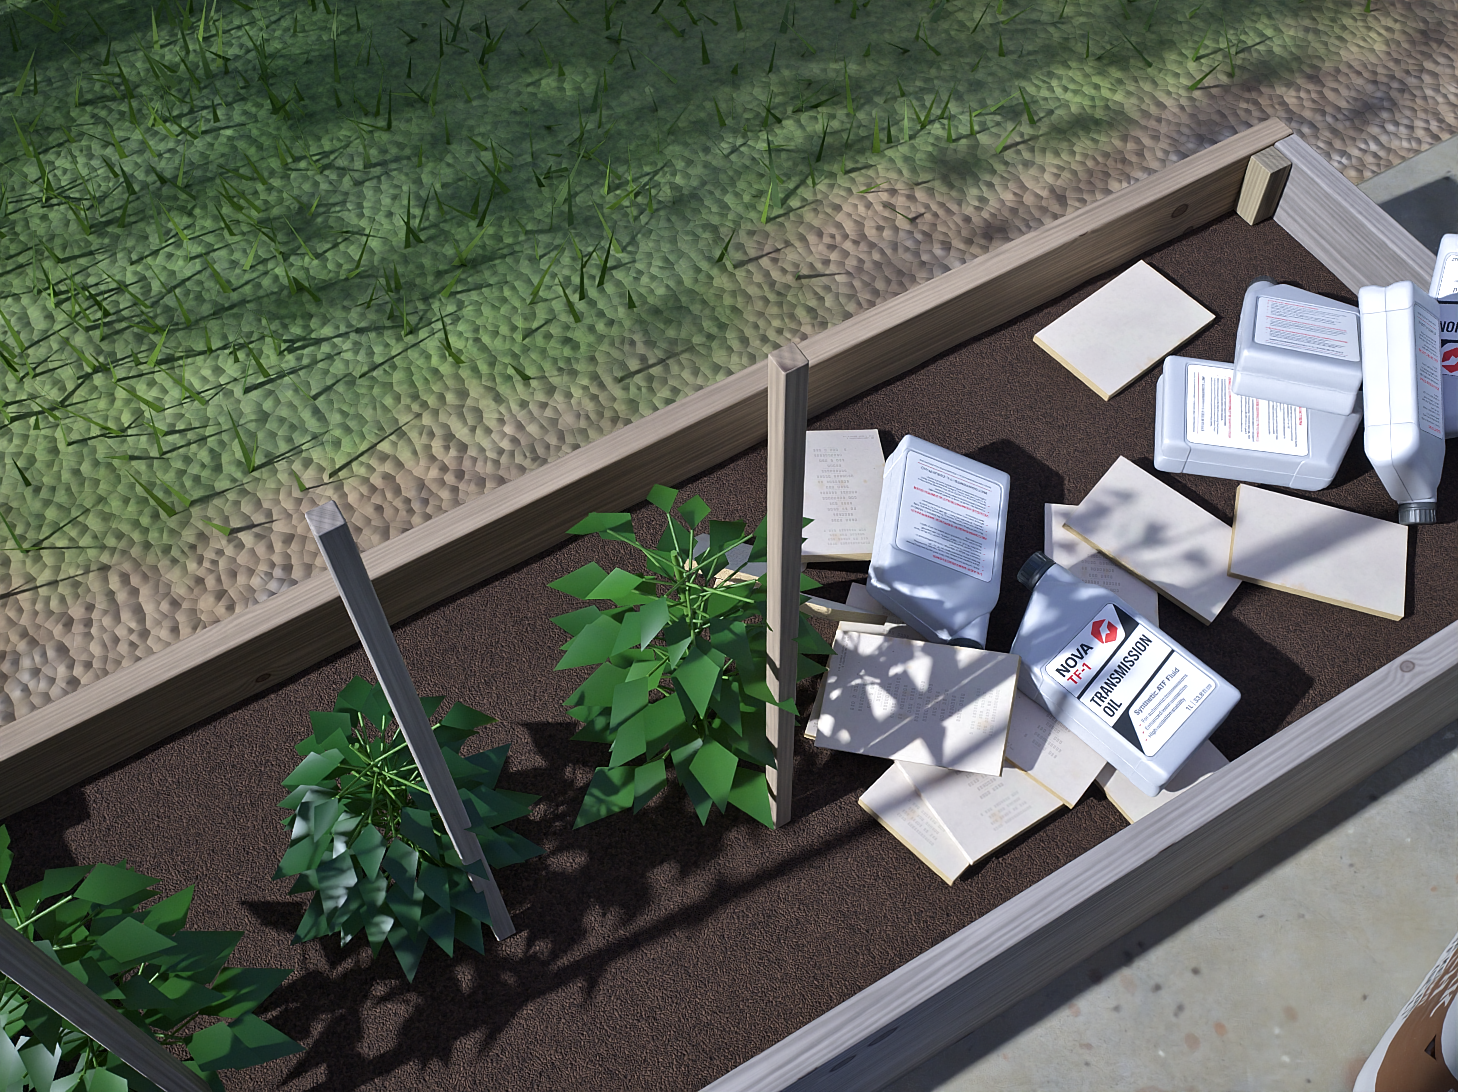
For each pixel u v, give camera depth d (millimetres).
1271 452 1778
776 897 1568
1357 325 1822
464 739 1442
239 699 1695
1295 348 1758
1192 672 1594
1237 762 1528
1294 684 1687
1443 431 1772
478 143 2442
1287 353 1743
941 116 2469
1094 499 1783
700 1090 1369
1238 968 1719
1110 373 1905
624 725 1441
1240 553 1745
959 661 1605
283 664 1690
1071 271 1965
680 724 1395
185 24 2639
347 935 1455
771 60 2525
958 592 1653
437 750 1183
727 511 1820
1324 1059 1664
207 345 2231
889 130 2419
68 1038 1373
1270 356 1741
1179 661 1600
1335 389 1740
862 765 1644
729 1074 1376
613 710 1339
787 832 1605
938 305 1856
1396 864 1781
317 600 1646
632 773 1522
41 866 1599
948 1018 1541
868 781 1633
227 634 1625
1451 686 1673
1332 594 1723
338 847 1378
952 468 1747
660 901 1566
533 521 1742
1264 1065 1662
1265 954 1727
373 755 1477
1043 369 1930
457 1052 1490
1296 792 1642
